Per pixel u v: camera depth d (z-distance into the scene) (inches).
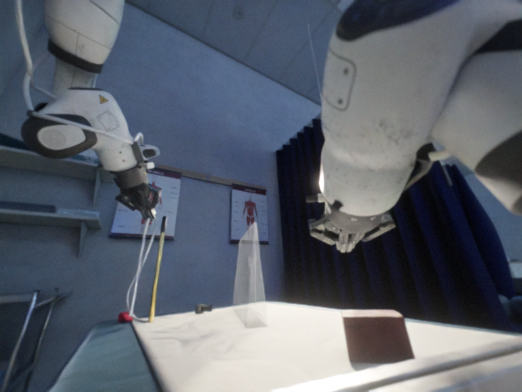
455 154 6.62
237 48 109.05
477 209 102.51
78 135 16.81
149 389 8.94
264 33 102.82
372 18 4.52
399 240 50.88
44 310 47.75
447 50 4.33
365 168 6.98
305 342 13.73
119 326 22.01
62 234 53.67
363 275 56.06
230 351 12.65
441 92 5.02
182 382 9.17
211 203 78.59
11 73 58.64
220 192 82.20
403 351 9.88
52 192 55.39
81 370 11.32
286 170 90.80
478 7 4.16
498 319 34.21
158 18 95.00
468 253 38.08
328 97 6.17
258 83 118.75
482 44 5.40
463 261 38.50
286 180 89.13
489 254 94.81
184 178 76.24
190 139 83.03
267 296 78.00
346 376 5.57
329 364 10.27
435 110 5.38
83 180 59.88
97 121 17.57
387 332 10.31
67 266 52.18
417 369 5.80
